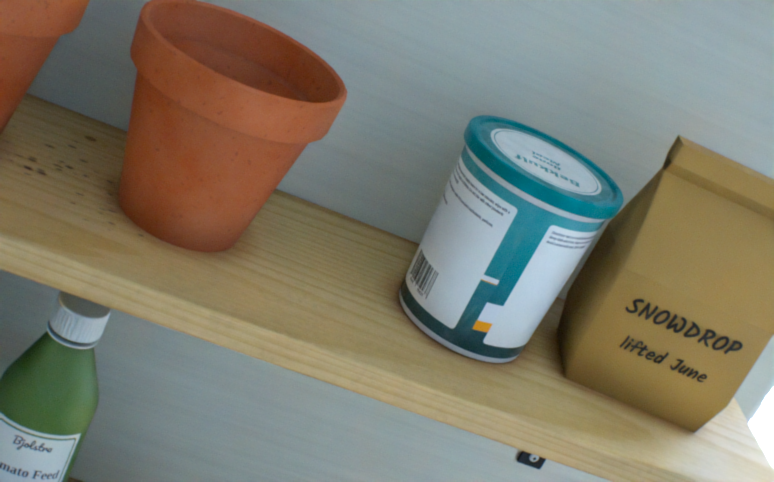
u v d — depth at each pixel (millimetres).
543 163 756
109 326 914
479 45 831
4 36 658
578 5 823
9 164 727
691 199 778
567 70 844
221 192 709
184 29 758
